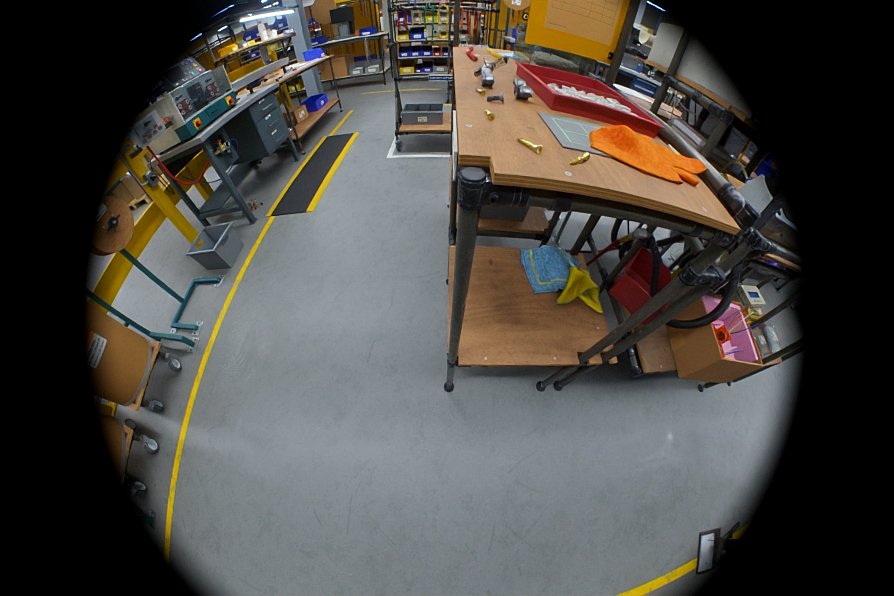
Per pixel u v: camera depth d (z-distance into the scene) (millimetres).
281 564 665
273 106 1581
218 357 1102
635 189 221
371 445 944
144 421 859
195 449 848
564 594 634
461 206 257
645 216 239
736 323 614
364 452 929
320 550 719
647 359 716
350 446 937
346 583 663
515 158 232
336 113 2898
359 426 980
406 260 1434
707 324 524
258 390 1031
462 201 250
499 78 450
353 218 1634
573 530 766
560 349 739
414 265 1415
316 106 2442
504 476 889
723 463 802
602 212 245
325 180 1898
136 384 725
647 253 815
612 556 689
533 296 837
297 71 1711
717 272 321
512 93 378
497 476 890
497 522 801
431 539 770
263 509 770
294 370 1091
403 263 1422
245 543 681
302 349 1147
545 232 1016
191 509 699
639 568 640
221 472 818
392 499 842
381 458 920
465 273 357
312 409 1005
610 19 343
